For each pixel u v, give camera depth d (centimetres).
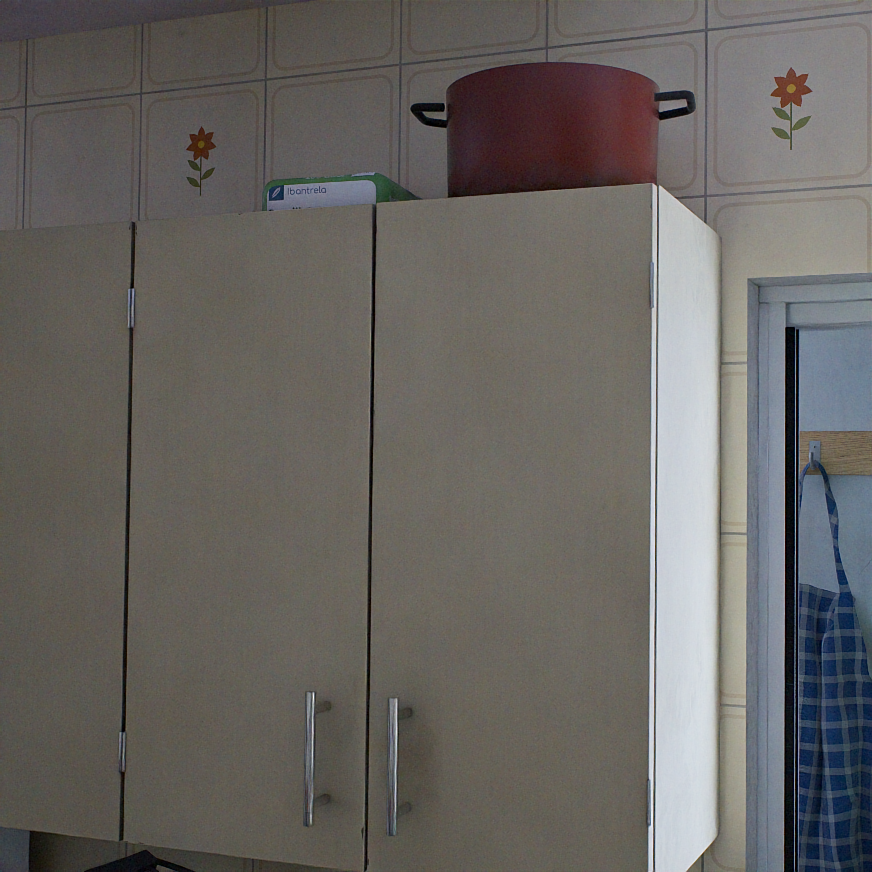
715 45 169.4
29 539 164.4
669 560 142.9
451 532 144.4
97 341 161.9
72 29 203.7
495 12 180.3
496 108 150.1
